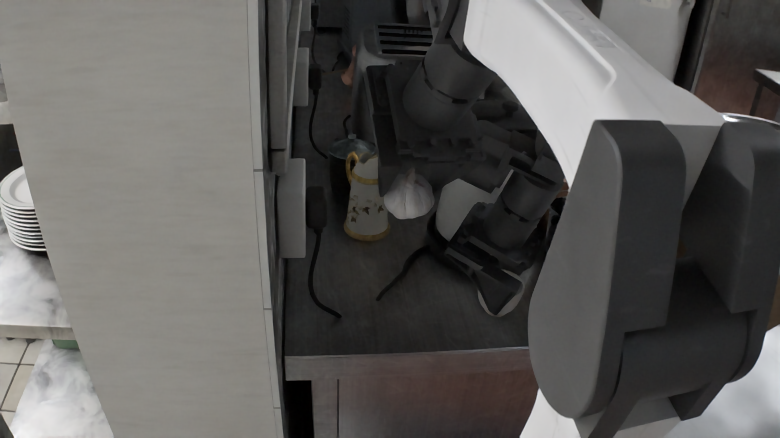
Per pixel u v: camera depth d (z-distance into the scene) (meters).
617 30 3.114
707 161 0.229
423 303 0.805
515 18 0.310
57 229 0.481
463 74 0.441
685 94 0.237
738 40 3.038
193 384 0.603
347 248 0.901
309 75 1.024
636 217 0.195
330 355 0.713
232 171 0.473
